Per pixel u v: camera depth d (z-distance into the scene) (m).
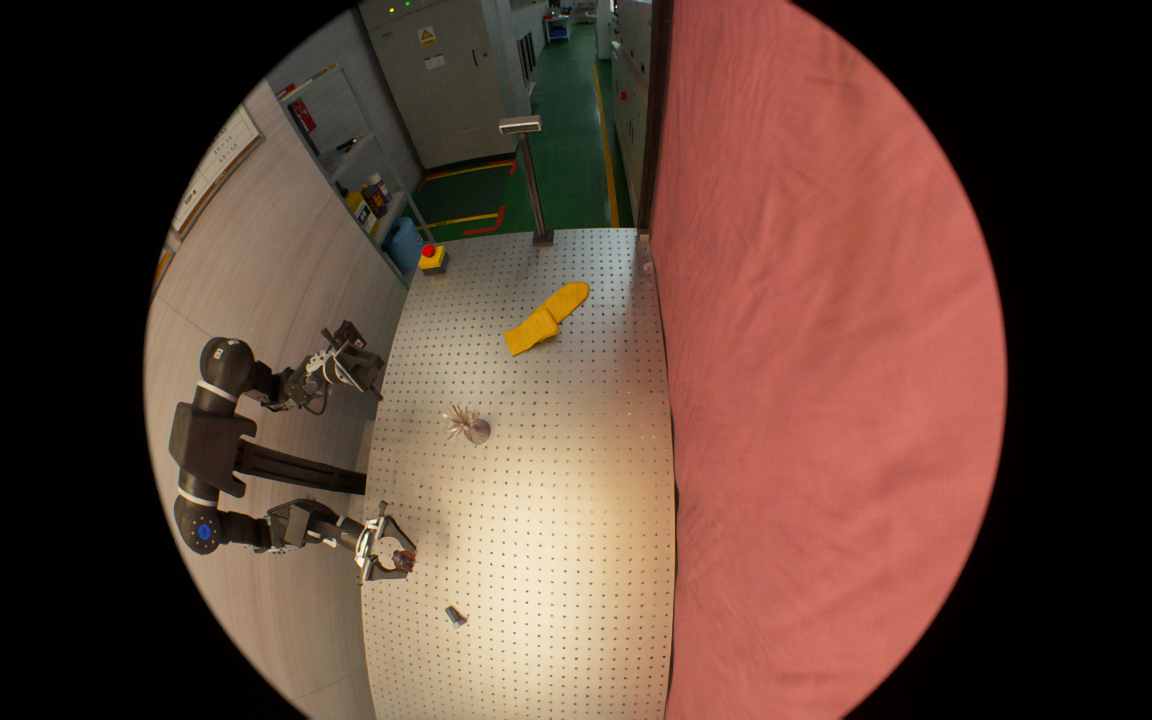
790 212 0.193
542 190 2.158
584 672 0.468
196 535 0.209
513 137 2.246
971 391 0.059
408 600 0.540
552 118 2.734
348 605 0.851
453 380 0.736
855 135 0.100
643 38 0.860
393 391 0.738
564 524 0.598
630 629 0.502
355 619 0.860
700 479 0.459
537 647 0.496
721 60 0.224
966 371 0.061
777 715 0.123
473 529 0.602
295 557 0.673
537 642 0.501
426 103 1.761
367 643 0.487
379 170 1.846
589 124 2.609
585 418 0.679
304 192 0.719
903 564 0.082
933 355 0.082
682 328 0.576
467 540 0.593
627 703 0.427
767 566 0.227
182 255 0.307
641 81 1.206
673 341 0.653
